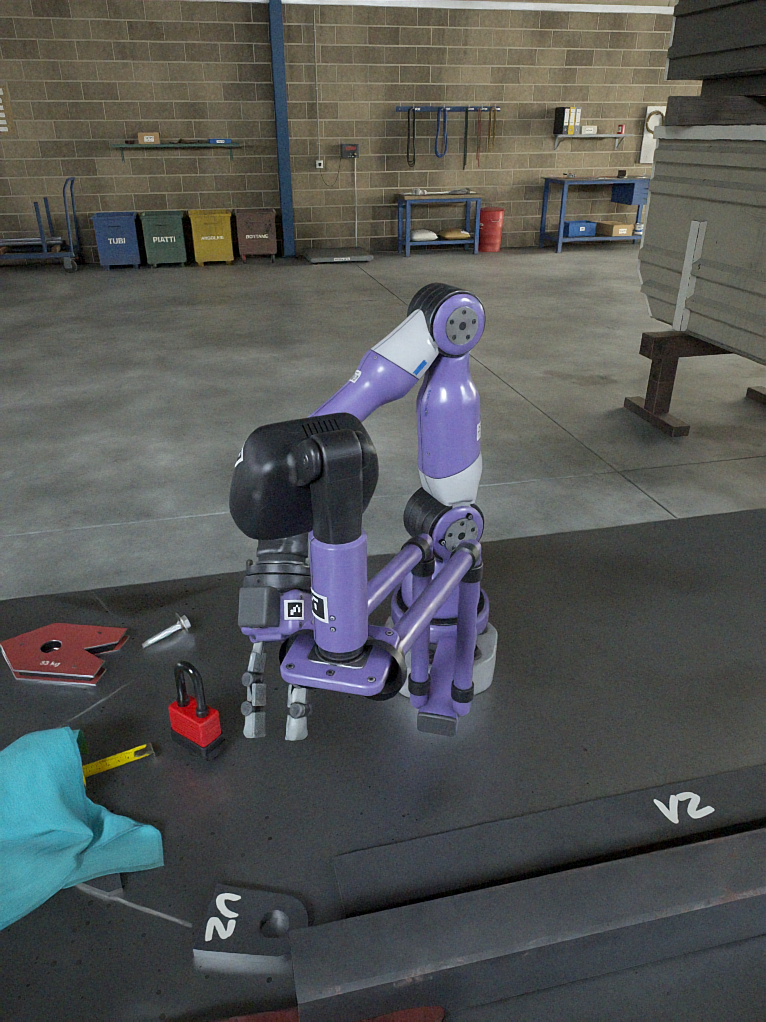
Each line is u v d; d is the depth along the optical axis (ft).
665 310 12.755
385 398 2.388
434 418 2.510
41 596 3.591
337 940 1.857
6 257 27.820
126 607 3.505
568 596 3.569
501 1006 1.904
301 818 2.426
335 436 1.271
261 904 2.121
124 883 2.220
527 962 1.852
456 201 31.438
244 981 1.963
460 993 1.846
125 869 2.242
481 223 32.807
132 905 2.157
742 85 11.243
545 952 1.850
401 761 2.642
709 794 2.464
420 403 2.540
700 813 2.395
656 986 1.947
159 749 2.699
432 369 2.482
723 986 1.946
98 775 2.592
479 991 1.861
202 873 2.248
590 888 1.980
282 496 1.376
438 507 2.672
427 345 2.354
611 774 2.585
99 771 2.567
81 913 2.136
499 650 3.202
